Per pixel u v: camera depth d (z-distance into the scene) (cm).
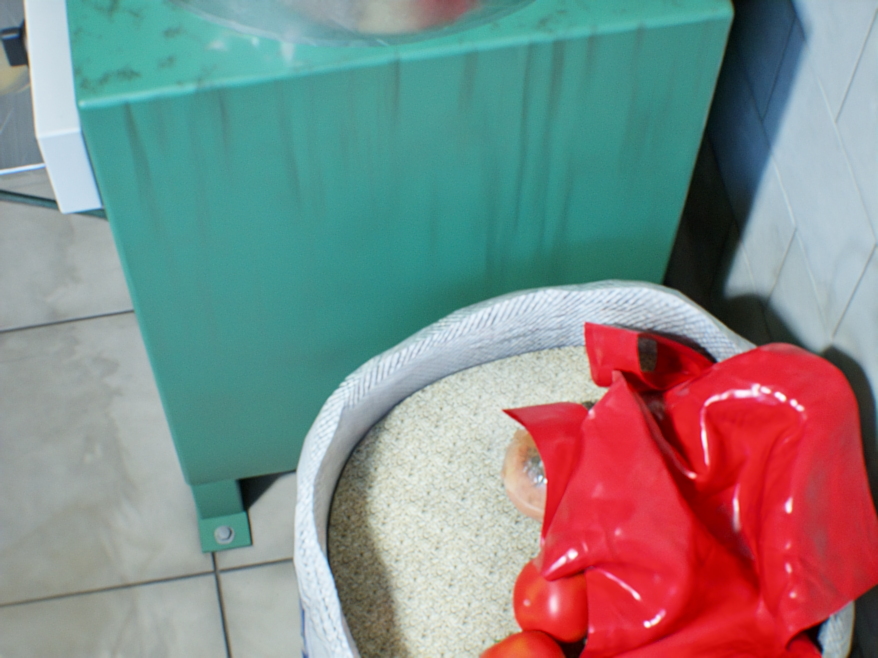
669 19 113.7
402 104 116.6
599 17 113.5
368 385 127.6
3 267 189.1
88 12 113.4
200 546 175.5
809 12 127.9
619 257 141.5
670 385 129.1
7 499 177.4
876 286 123.7
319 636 121.1
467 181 126.9
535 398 133.9
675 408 126.1
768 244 148.4
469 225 132.6
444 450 132.0
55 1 118.7
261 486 178.3
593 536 117.8
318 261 133.3
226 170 119.8
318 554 120.5
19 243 190.4
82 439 180.4
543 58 114.8
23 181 193.9
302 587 122.5
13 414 181.5
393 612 126.6
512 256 138.1
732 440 125.4
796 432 121.5
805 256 139.3
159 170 118.3
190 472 164.1
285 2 108.2
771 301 150.4
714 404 123.4
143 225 124.1
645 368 134.8
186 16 113.3
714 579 121.8
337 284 137.0
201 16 113.1
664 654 124.4
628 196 133.0
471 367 135.3
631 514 118.2
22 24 121.9
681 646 124.7
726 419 124.6
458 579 127.7
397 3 108.2
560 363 135.3
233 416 154.9
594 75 117.6
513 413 127.5
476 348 132.6
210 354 143.6
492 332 131.3
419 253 135.0
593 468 119.8
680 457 124.3
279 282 135.1
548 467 122.8
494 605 126.6
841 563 120.6
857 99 121.1
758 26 140.8
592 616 119.8
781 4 134.0
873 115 118.5
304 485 123.2
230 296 135.6
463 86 116.1
